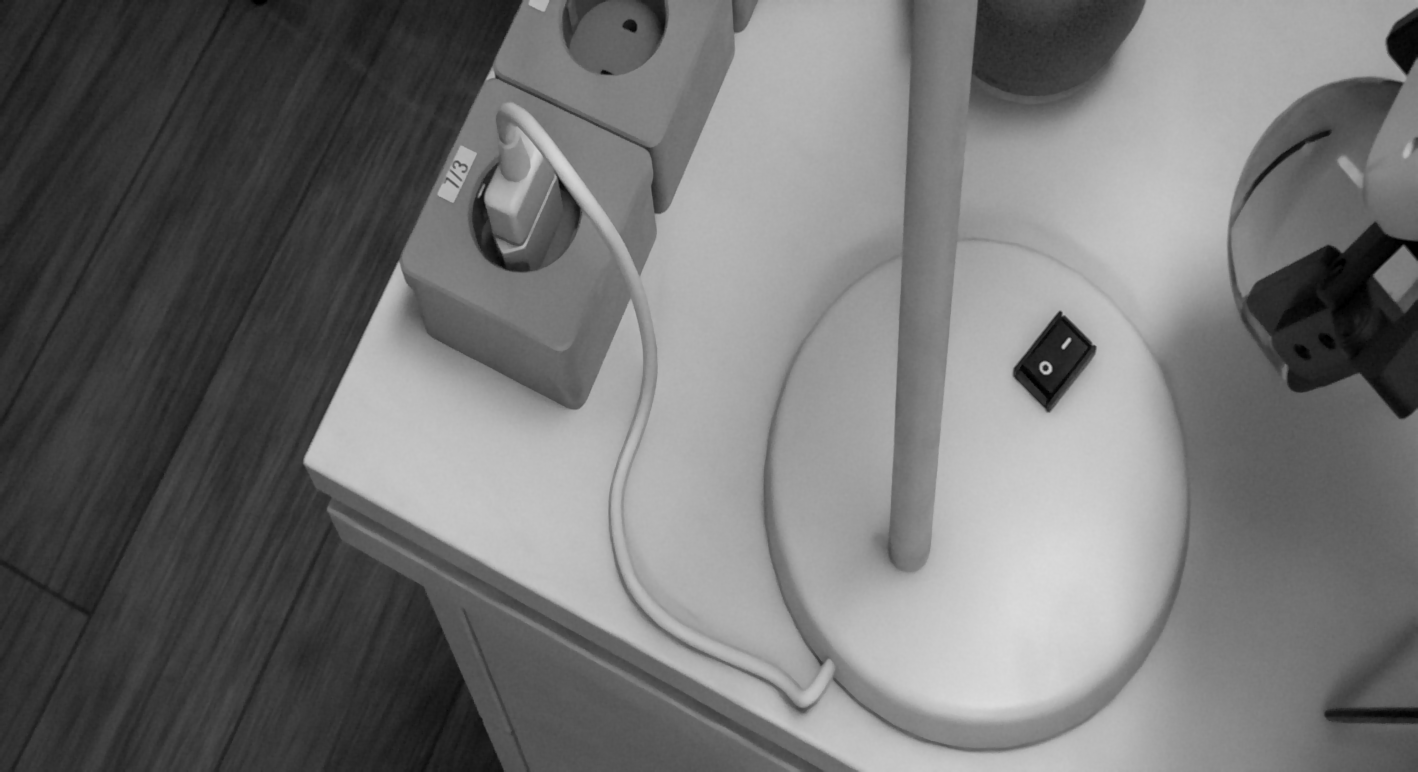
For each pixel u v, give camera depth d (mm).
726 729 646
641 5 693
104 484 1507
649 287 674
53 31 1681
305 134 1619
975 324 636
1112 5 648
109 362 1549
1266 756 594
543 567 636
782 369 657
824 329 641
